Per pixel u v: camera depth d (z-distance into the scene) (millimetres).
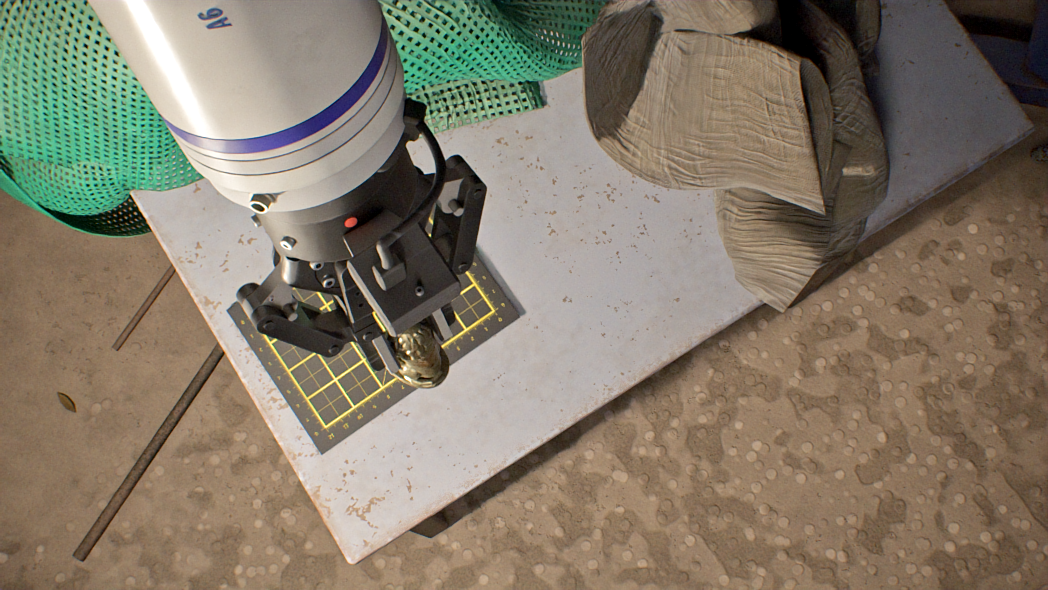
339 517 1021
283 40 504
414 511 1022
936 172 1070
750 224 995
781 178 992
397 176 613
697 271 1056
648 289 1054
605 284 1054
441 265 584
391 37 573
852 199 1023
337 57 527
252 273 1058
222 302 1053
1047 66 1741
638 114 1054
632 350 1044
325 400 1035
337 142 552
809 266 987
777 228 992
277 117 529
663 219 1064
